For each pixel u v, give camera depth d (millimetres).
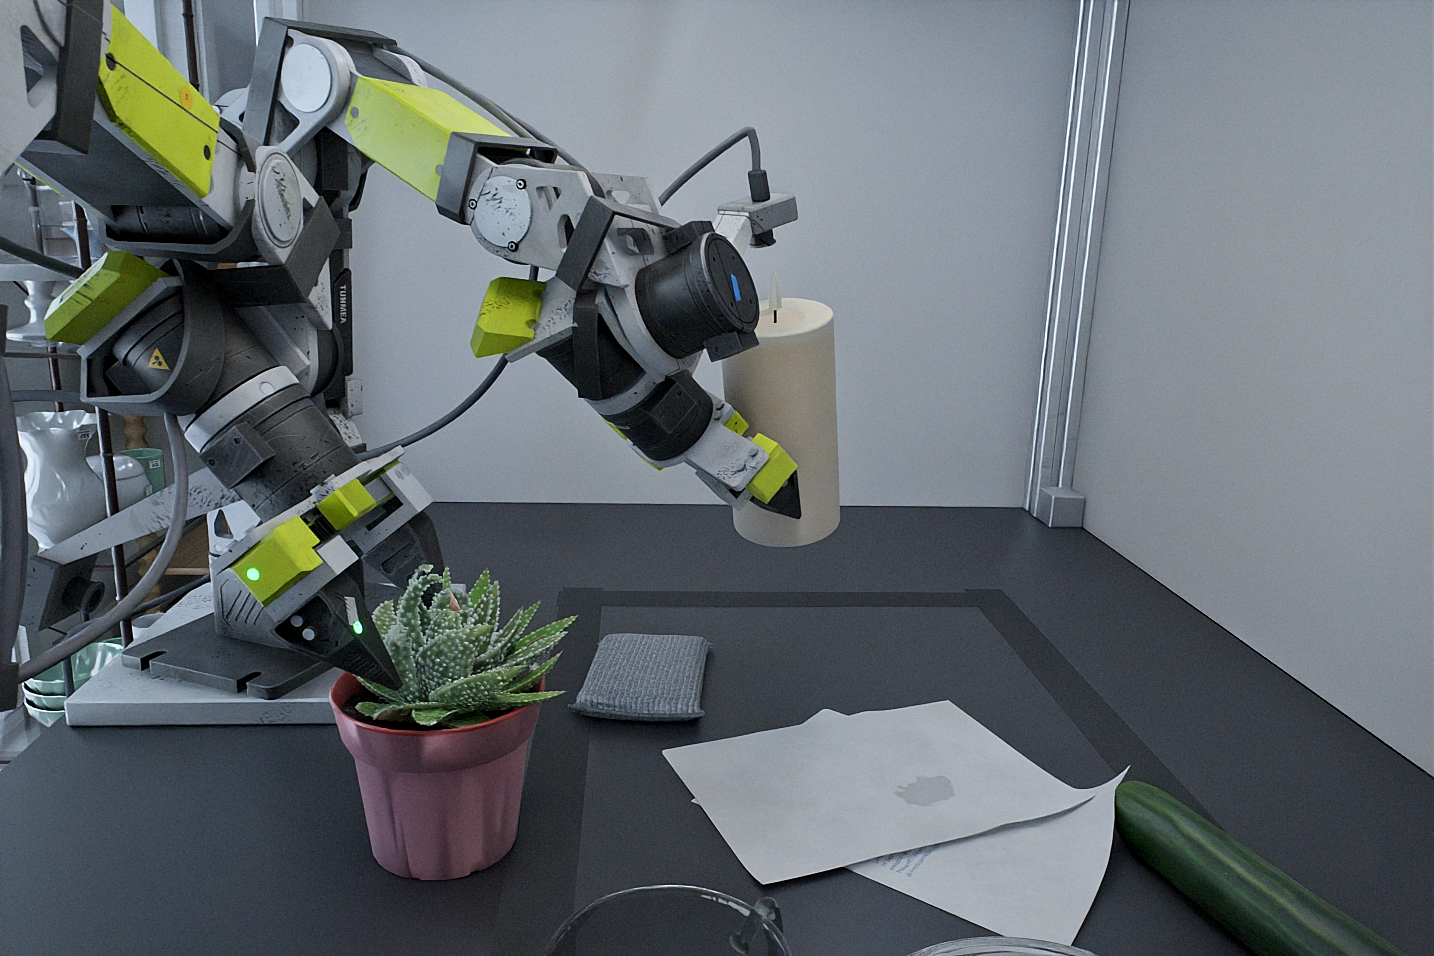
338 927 482
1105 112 1079
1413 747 664
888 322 1156
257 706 659
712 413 640
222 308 500
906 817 583
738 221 635
